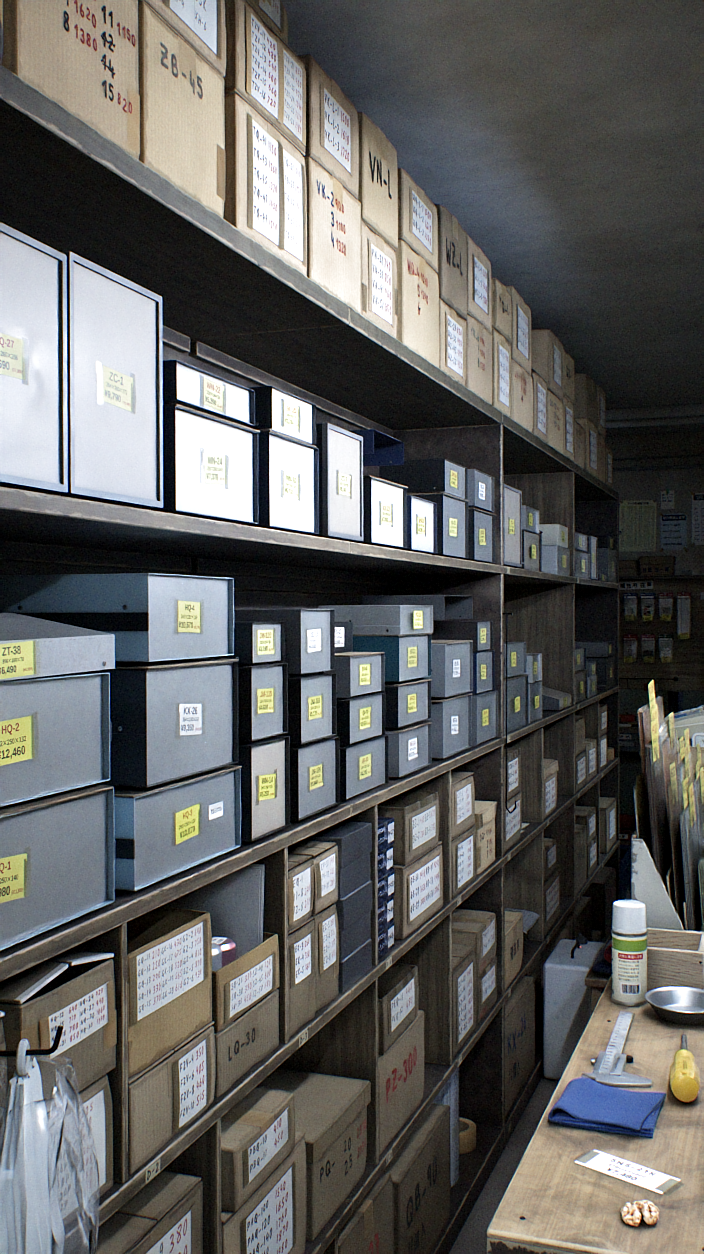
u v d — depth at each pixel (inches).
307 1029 76.05
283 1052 72.48
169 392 60.99
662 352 186.09
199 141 62.64
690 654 268.38
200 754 63.67
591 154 105.38
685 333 173.42
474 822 118.18
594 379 207.54
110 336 54.96
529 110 96.08
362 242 87.56
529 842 150.51
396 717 95.60
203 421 64.17
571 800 168.66
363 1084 87.93
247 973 68.18
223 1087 65.63
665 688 270.31
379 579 127.45
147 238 64.18
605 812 203.67
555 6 79.59
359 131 87.40
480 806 124.79
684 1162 41.99
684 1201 39.21
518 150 104.40
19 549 67.79
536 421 147.02
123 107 55.63
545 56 86.75
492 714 126.05
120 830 57.12
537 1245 36.93
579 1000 145.40
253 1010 69.30
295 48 85.38
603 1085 47.90
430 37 83.82
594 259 136.81
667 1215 38.31
